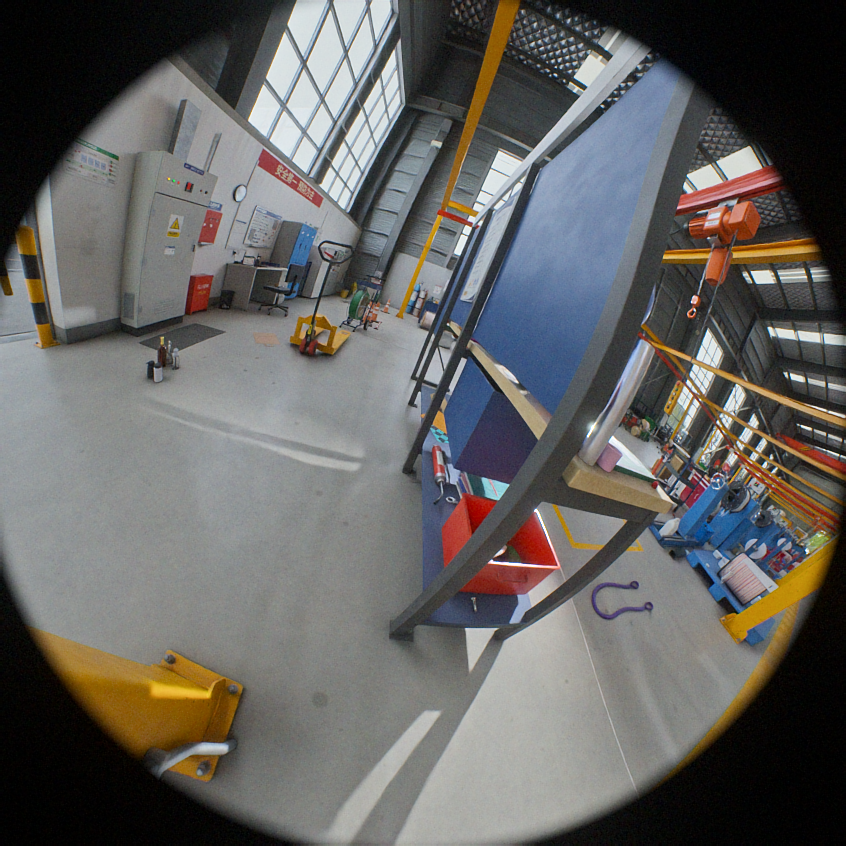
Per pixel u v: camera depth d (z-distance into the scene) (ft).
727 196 2.286
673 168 0.498
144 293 4.897
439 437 5.728
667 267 28.546
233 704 1.032
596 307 1.326
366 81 10.399
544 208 2.382
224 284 10.872
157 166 2.902
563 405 1.261
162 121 2.545
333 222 21.053
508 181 4.147
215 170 5.558
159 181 3.180
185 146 3.489
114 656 0.472
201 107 3.140
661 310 32.684
